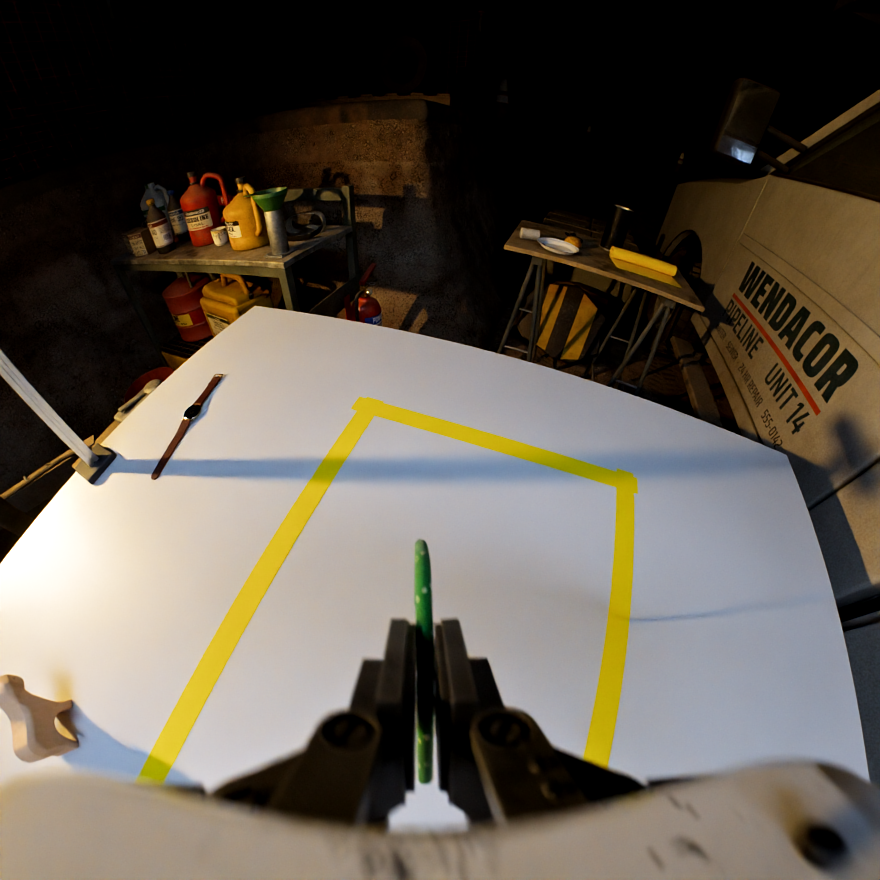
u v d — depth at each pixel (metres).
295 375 0.541
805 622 0.285
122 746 0.193
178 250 1.076
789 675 0.247
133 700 0.223
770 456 0.481
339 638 0.298
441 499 0.407
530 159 4.410
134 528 0.345
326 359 0.571
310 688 0.264
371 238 1.668
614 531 0.384
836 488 0.519
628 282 1.030
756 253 0.945
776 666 0.257
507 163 3.112
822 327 0.617
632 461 0.457
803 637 0.273
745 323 1.017
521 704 0.263
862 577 0.389
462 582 0.343
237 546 0.349
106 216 1.368
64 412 1.338
